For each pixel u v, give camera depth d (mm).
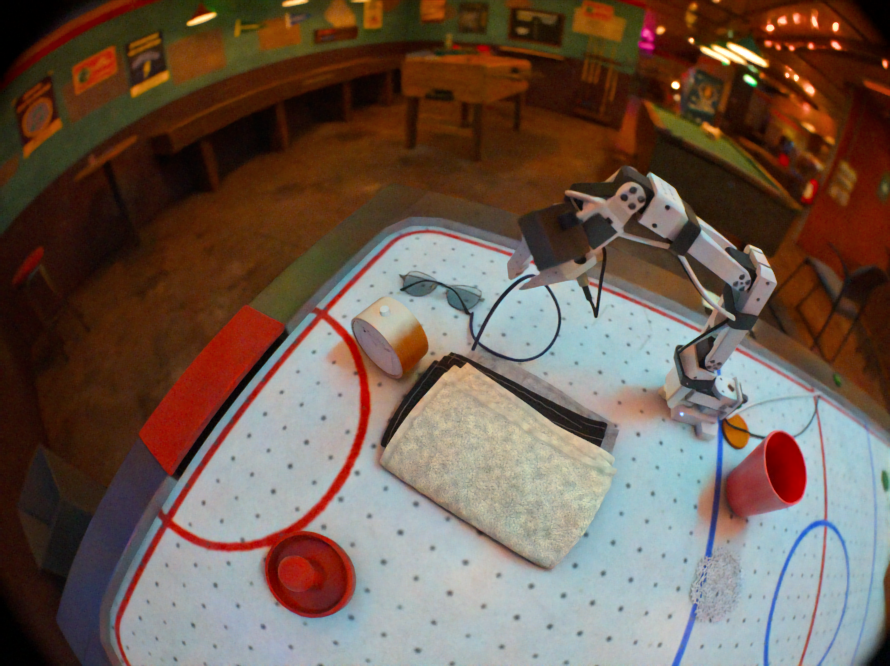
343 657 217
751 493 273
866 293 1030
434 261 582
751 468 284
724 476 346
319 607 244
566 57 3765
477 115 2397
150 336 1385
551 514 295
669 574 273
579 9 3030
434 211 648
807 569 216
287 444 364
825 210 2229
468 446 338
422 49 4465
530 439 344
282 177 2542
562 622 251
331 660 212
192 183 2493
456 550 305
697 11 2354
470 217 640
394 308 385
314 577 236
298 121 3535
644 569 282
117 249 1966
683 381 347
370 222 617
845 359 1566
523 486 310
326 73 2826
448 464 332
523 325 500
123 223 1958
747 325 252
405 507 331
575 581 281
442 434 346
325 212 2120
